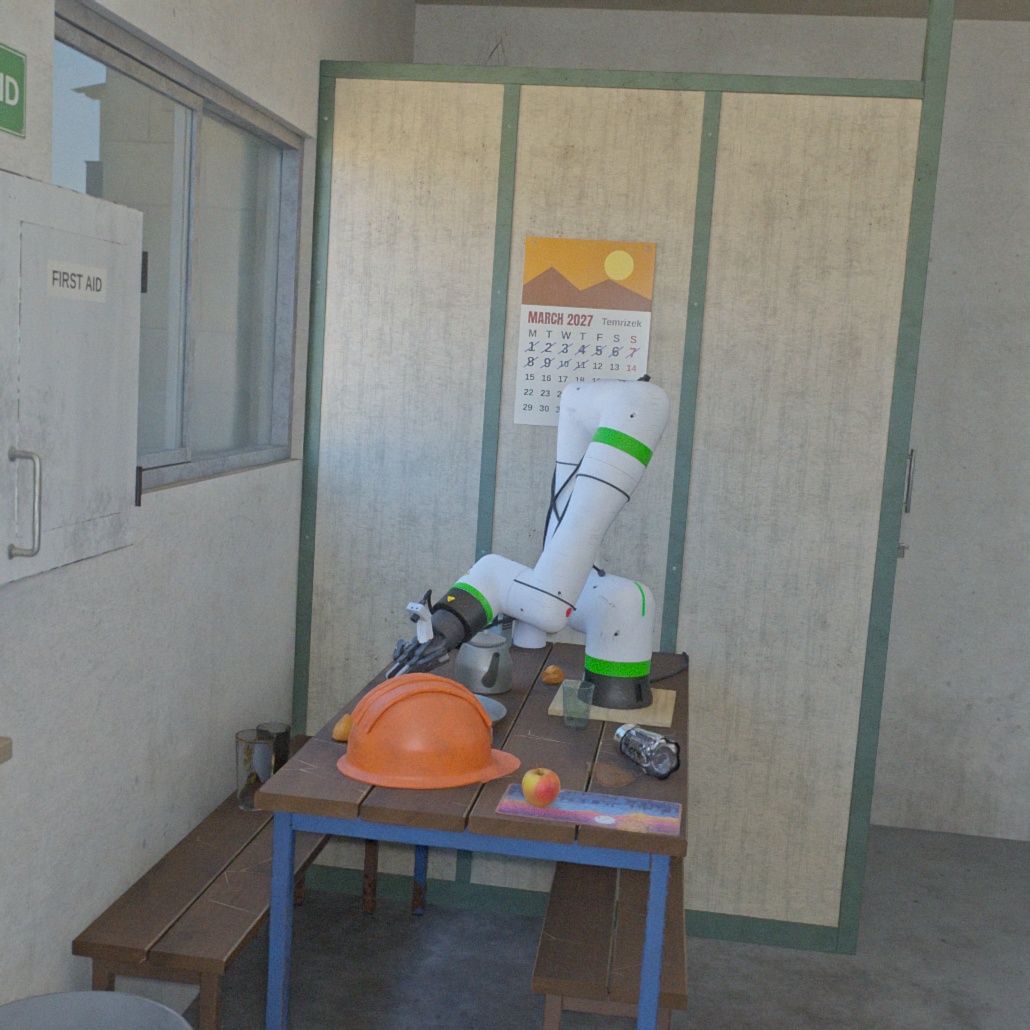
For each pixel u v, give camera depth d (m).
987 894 3.606
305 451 3.208
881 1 3.673
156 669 2.402
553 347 3.092
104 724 2.197
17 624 1.877
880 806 4.113
